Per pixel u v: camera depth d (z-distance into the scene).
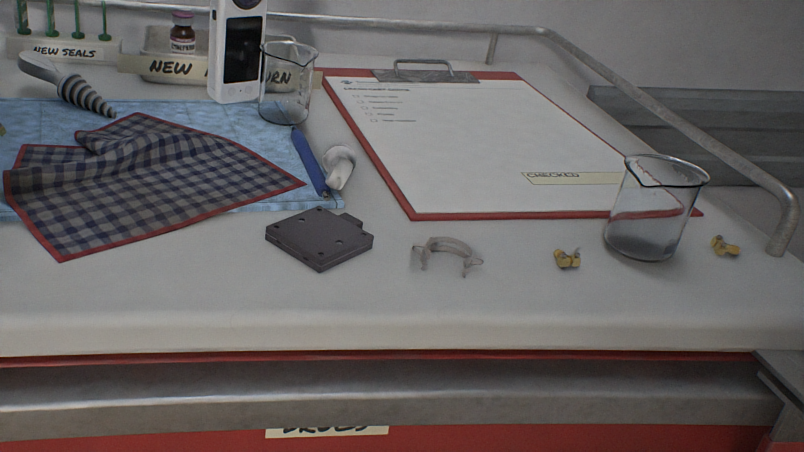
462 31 0.872
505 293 0.483
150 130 0.628
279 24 0.899
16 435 0.433
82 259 0.468
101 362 0.458
